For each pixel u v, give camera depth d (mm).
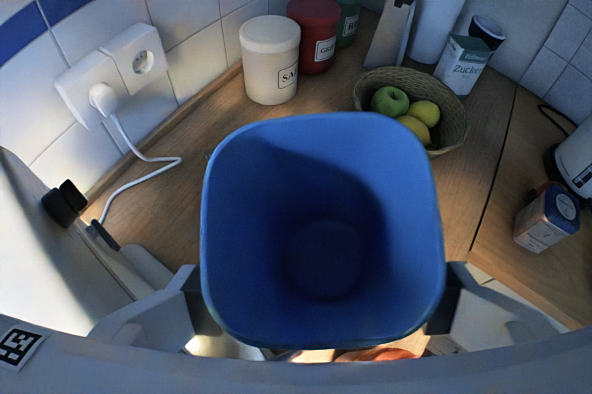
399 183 101
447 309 80
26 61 275
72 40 319
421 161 81
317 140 98
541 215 430
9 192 148
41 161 373
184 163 546
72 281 128
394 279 108
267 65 532
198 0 463
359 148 102
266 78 559
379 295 114
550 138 644
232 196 101
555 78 648
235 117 604
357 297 137
